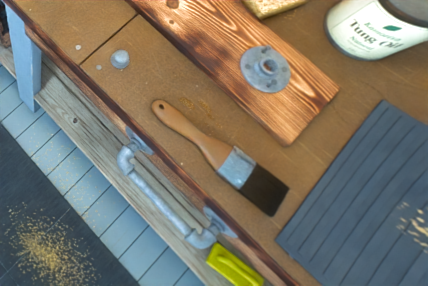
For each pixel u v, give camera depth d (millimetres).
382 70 654
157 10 682
